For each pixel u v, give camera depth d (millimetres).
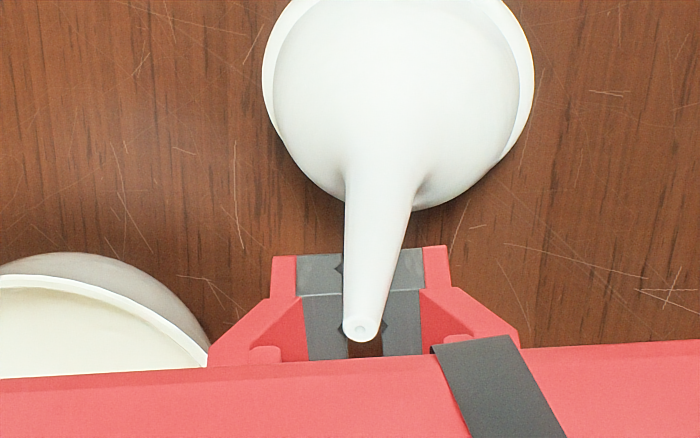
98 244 411
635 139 359
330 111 301
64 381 238
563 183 371
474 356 229
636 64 346
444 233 387
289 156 380
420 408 221
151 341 419
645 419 213
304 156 315
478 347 232
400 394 224
